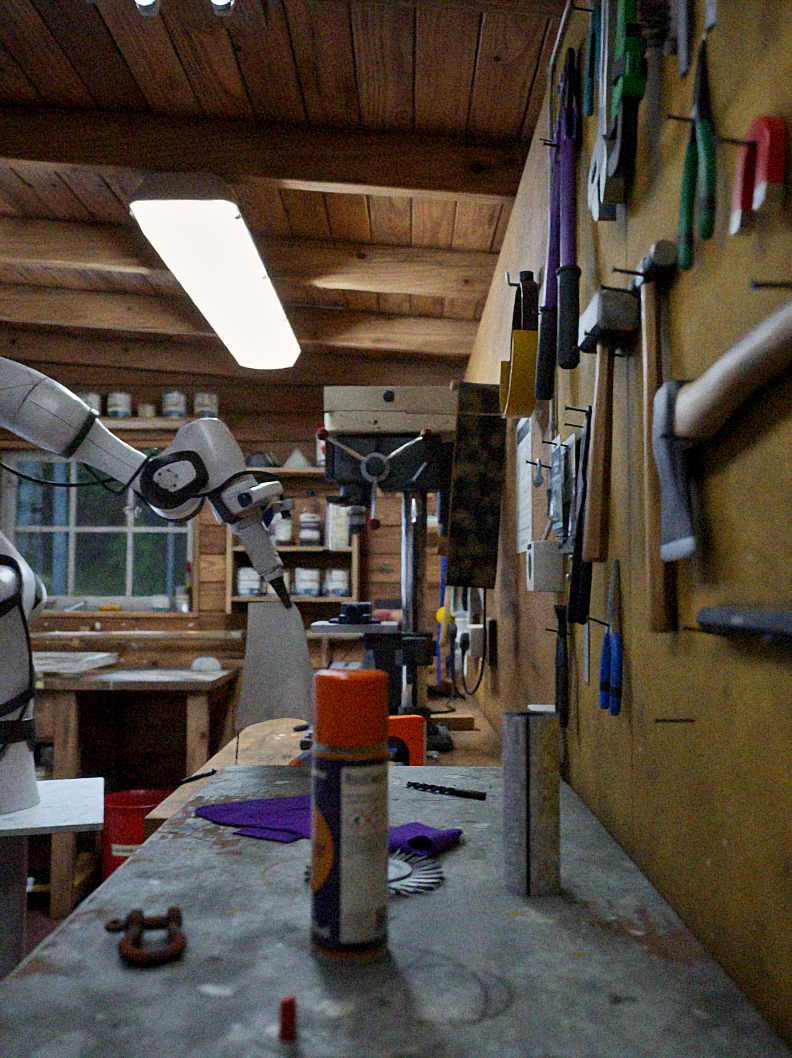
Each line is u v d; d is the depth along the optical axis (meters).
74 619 4.019
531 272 1.535
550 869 0.786
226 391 4.069
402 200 2.324
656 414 0.718
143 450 4.145
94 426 1.562
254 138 1.978
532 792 0.786
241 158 1.976
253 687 1.544
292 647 1.584
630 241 0.909
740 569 0.608
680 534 0.677
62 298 3.312
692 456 0.684
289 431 4.056
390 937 0.688
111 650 4.010
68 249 2.646
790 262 0.531
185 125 1.982
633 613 0.892
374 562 4.017
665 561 0.751
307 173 1.972
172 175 1.945
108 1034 0.537
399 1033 0.540
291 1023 0.531
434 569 4.012
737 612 0.577
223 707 3.929
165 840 0.948
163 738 3.984
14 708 1.461
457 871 0.848
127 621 4.017
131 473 1.613
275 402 4.064
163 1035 0.536
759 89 0.578
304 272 2.633
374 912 0.645
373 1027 0.547
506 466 2.017
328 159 1.974
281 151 1.976
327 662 3.974
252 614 1.516
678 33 0.643
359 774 0.645
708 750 0.671
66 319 3.307
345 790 0.643
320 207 2.409
